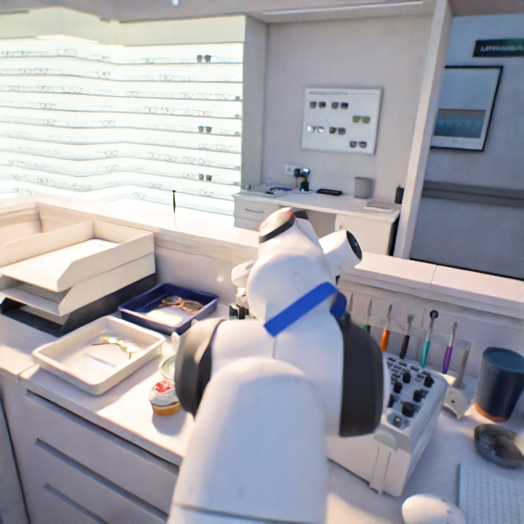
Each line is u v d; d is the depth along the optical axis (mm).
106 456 803
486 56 3421
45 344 984
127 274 1166
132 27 3067
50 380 858
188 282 1262
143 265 1220
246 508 240
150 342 982
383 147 2800
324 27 2747
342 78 2791
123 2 2992
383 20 2574
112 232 1308
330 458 685
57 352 933
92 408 784
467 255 3963
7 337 1005
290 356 369
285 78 2973
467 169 3743
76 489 907
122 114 3572
